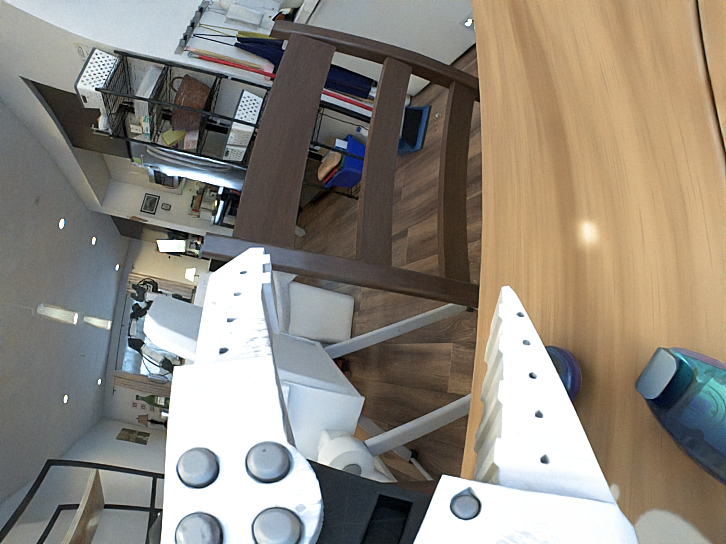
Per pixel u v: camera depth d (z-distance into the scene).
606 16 0.184
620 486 0.134
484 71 0.301
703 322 0.121
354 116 2.145
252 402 0.054
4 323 2.596
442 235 0.545
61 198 3.288
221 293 0.092
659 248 0.145
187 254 8.230
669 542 0.115
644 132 0.157
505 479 0.053
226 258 0.440
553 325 0.198
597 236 0.181
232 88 1.979
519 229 0.238
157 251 8.100
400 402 1.665
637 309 0.151
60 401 4.149
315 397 0.749
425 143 1.948
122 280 7.646
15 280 2.649
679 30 0.146
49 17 1.451
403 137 2.003
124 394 7.235
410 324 1.285
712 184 0.125
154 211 4.469
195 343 0.685
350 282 0.483
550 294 0.205
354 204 2.704
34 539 2.359
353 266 0.475
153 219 4.500
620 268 0.164
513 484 0.052
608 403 0.154
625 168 0.168
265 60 1.952
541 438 0.059
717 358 0.114
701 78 0.135
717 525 0.107
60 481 3.676
